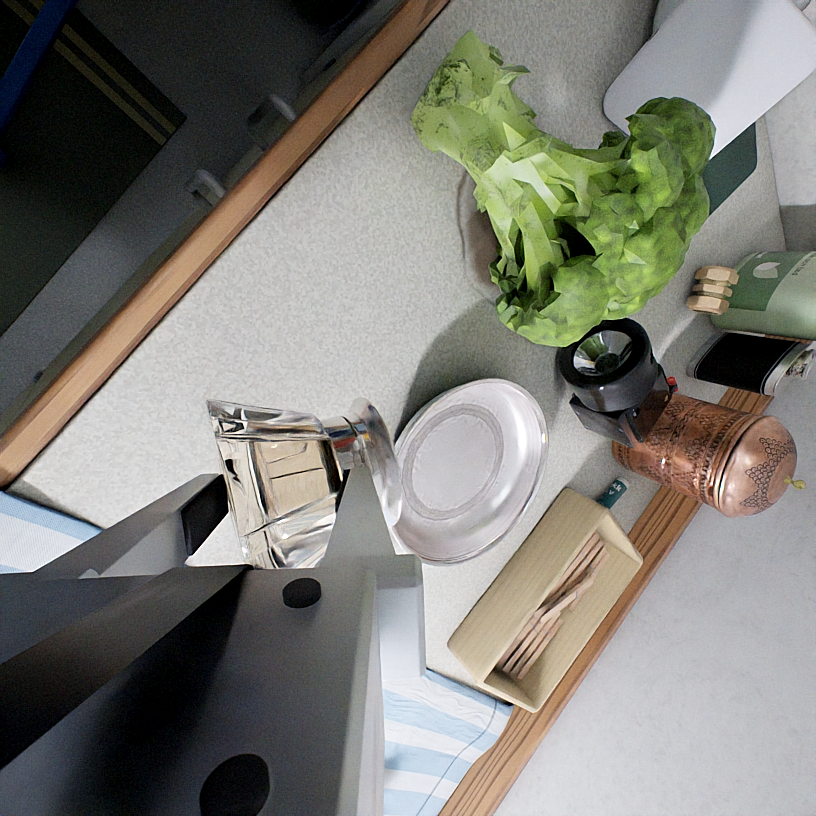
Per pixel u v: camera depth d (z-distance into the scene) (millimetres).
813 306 417
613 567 488
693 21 287
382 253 285
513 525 386
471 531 388
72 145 843
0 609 73
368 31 748
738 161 395
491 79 232
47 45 702
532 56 300
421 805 476
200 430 259
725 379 471
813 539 448
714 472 385
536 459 386
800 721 386
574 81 323
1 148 799
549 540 425
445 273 313
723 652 440
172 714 52
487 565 425
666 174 211
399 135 270
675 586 495
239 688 56
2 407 901
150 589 70
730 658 435
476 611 424
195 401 253
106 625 56
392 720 413
